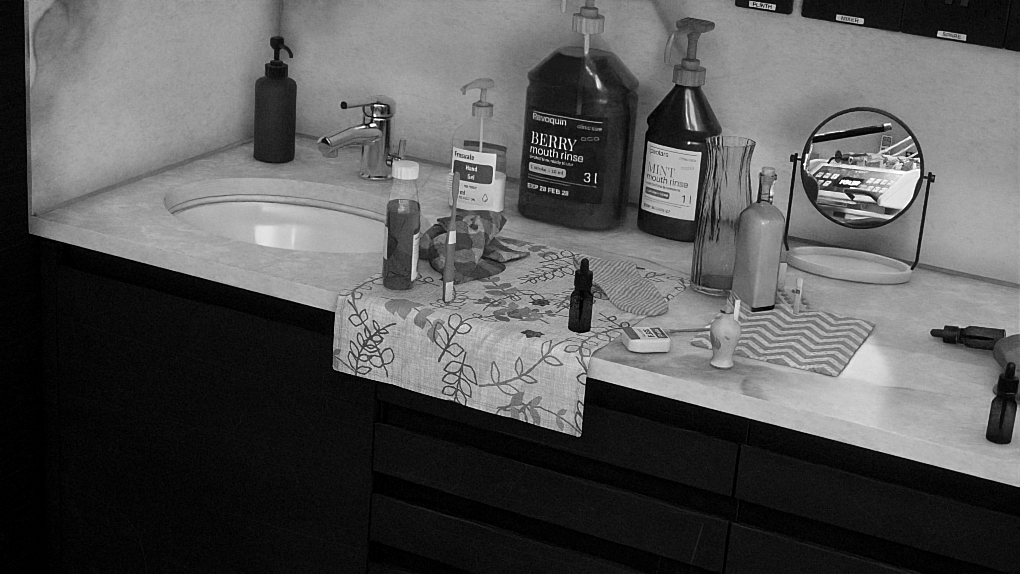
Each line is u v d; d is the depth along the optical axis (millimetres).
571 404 2149
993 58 2419
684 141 2532
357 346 2273
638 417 2148
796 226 2619
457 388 2222
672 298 2346
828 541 2109
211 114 2824
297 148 2912
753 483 2098
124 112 2624
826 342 2222
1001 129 2440
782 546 2103
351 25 2880
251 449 2443
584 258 2178
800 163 2590
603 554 2261
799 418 2026
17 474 2591
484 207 2626
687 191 2551
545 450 2259
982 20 2403
